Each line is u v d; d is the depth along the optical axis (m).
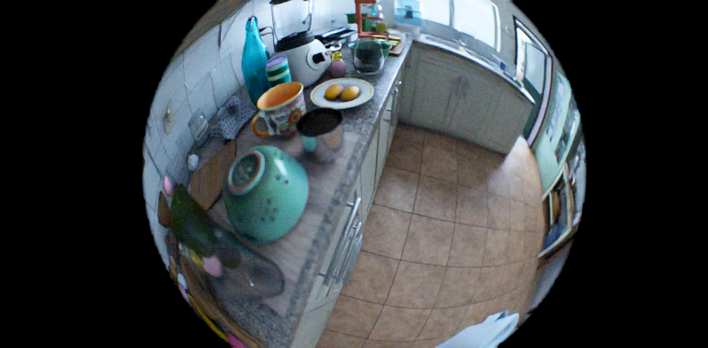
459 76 1.060
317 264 0.204
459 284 0.823
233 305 0.111
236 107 0.334
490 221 1.083
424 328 0.629
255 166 0.202
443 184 1.305
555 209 0.630
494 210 1.136
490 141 1.386
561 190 0.649
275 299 0.152
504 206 1.144
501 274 0.759
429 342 0.502
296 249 0.204
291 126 0.296
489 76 0.913
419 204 1.213
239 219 0.178
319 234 0.220
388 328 0.671
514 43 0.605
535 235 0.846
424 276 0.904
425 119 1.523
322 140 0.243
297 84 0.295
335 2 0.794
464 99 1.201
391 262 0.979
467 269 0.884
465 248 0.987
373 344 0.567
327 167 0.282
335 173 0.275
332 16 0.898
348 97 0.364
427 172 1.372
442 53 0.965
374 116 0.357
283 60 0.280
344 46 0.719
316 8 0.676
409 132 1.634
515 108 0.964
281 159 0.231
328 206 0.245
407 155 1.471
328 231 0.225
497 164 1.423
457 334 0.471
